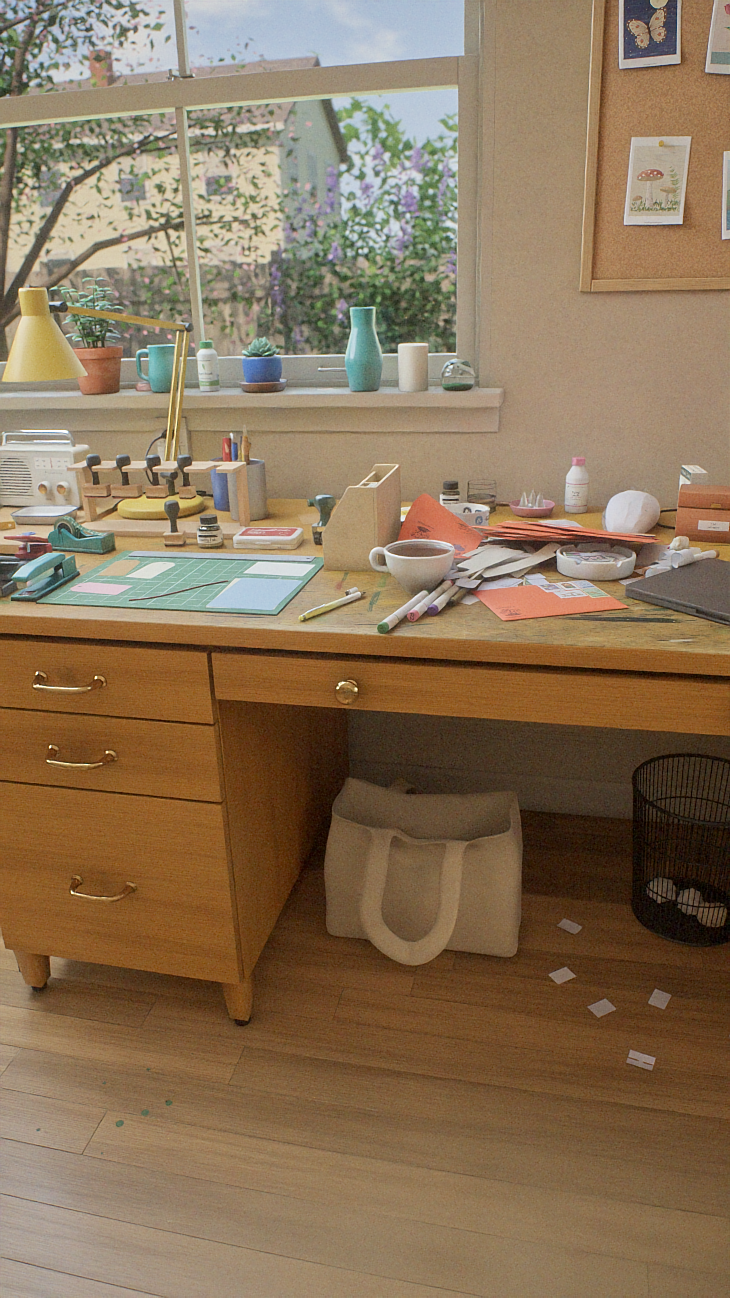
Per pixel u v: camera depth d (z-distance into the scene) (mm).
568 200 1671
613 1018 1525
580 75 1591
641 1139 1301
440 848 1663
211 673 1265
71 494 1909
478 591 1313
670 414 1769
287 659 1219
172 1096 1397
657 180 1616
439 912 1571
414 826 1727
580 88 1599
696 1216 1185
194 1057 1470
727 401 1737
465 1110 1360
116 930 1474
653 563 1379
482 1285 1110
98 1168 1279
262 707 1486
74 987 1629
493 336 1789
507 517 1750
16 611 1292
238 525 1696
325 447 1949
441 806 1731
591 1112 1348
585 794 2106
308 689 1228
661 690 1118
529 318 1762
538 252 1715
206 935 1434
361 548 1421
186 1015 1559
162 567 1473
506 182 1682
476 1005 1566
